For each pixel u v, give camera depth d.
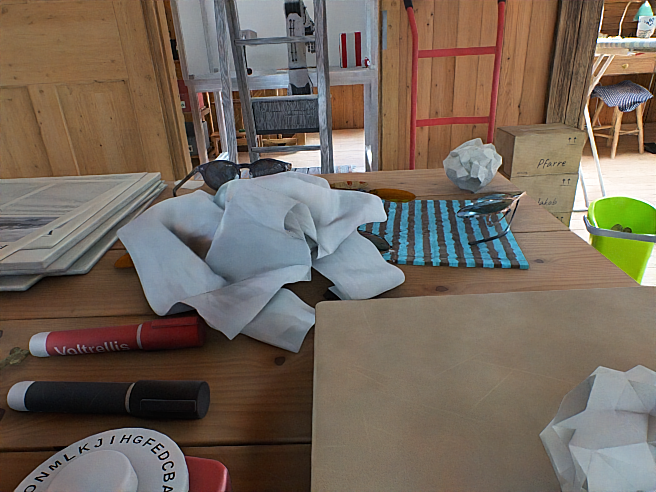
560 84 2.125
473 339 0.260
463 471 0.182
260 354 0.314
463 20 2.061
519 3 2.030
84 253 0.453
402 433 0.201
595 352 0.244
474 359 0.244
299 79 2.454
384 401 0.219
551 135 1.946
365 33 3.147
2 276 0.419
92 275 0.438
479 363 0.241
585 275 0.390
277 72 2.824
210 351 0.320
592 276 0.388
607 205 2.012
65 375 0.304
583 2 1.989
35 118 2.132
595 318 0.272
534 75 2.152
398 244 0.458
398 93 2.193
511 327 0.268
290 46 2.424
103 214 0.518
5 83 2.049
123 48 2.052
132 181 0.637
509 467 0.183
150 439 0.201
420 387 0.227
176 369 0.304
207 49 3.172
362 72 2.634
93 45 2.033
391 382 0.231
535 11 2.042
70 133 2.178
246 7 3.089
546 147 1.966
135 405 0.255
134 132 2.211
